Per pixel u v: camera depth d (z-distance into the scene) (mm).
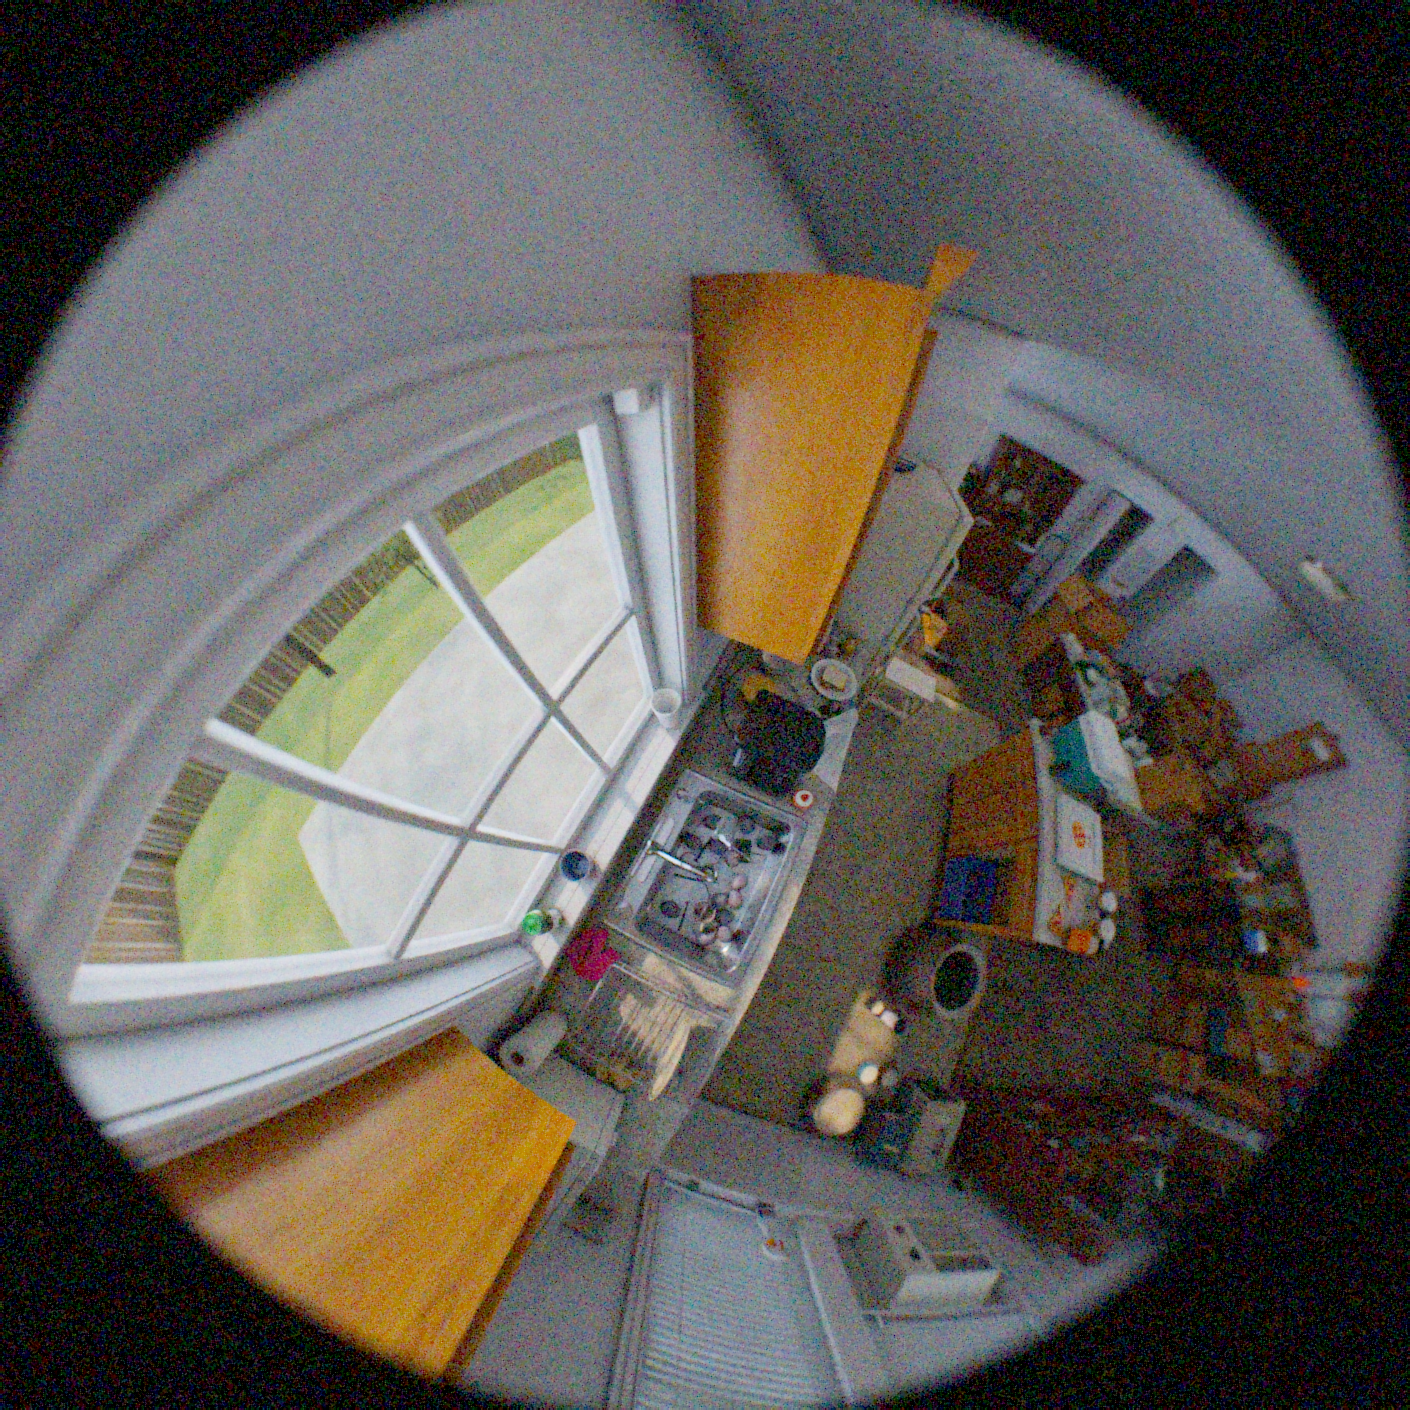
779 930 802
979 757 1579
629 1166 344
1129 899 1030
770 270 303
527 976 542
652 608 679
